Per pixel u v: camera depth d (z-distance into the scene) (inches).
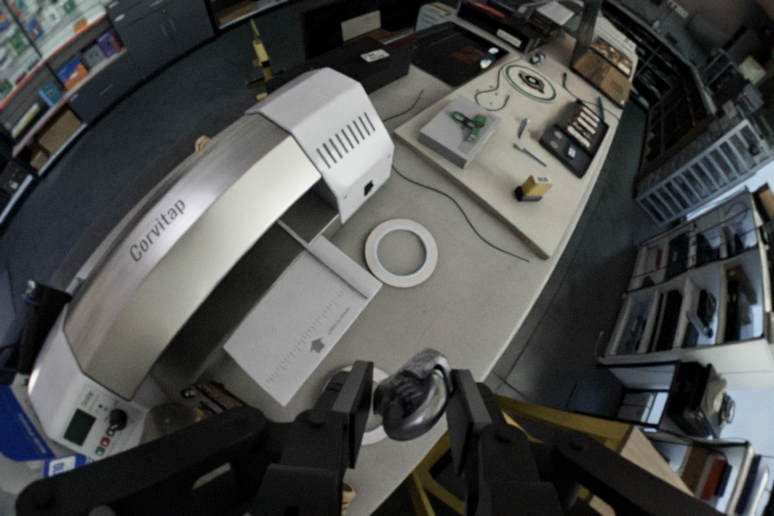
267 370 10.63
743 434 20.15
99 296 6.41
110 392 6.12
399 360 13.89
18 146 28.00
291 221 13.18
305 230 13.14
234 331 10.98
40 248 36.37
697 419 24.01
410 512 37.02
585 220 65.58
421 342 14.40
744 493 9.48
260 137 9.74
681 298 43.00
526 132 20.72
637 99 99.70
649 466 12.39
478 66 24.33
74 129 45.53
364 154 12.68
